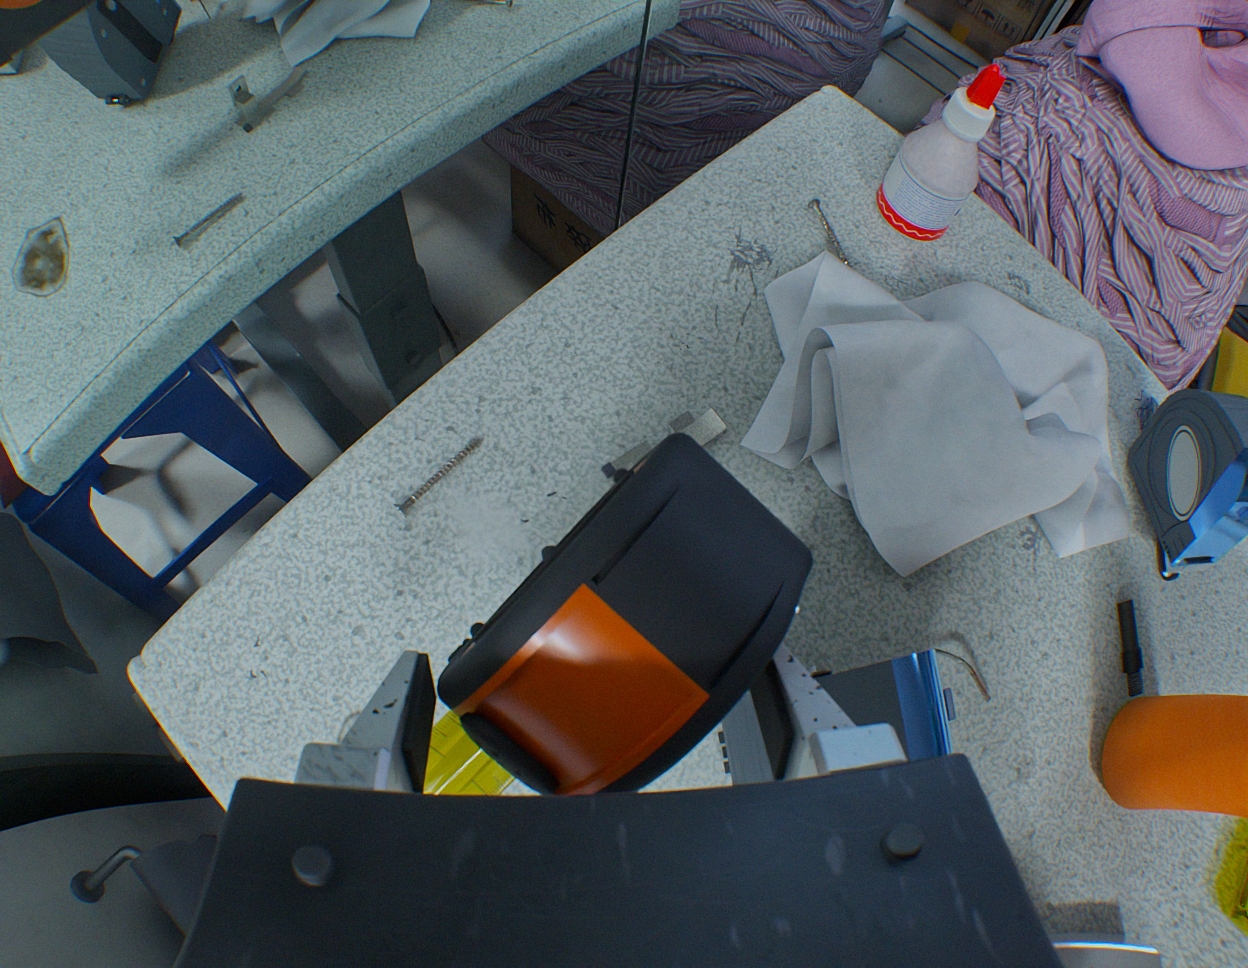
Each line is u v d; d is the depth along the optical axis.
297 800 0.097
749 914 0.084
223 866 0.084
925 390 0.310
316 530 0.325
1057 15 1.341
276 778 0.285
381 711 0.135
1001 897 0.080
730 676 0.133
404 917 0.082
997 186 0.528
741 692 0.134
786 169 0.420
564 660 0.134
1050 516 0.332
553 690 0.135
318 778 0.112
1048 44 0.579
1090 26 0.441
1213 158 0.412
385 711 0.135
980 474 0.282
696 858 0.093
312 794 0.099
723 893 0.087
